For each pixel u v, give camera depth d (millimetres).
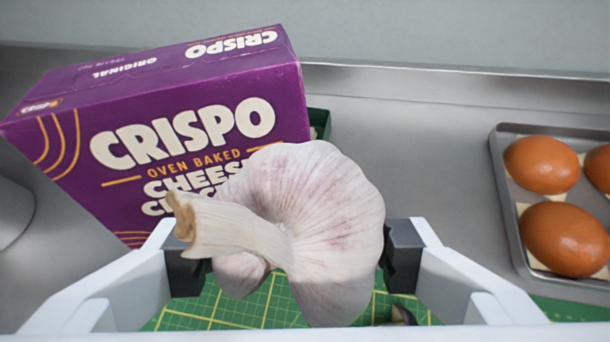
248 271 79
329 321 77
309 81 432
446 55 375
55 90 171
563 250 272
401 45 374
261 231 63
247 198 84
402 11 338
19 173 407
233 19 387
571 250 269
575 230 272
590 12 304
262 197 82
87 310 62
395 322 254
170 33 425
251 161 91
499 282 73
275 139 199
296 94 179
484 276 75
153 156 184
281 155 88
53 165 173
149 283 80
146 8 397
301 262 76
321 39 388
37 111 158
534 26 326
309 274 76
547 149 322
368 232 82
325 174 83
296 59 169
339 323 79
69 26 448
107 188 193
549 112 398
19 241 349
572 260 269
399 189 350
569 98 376
